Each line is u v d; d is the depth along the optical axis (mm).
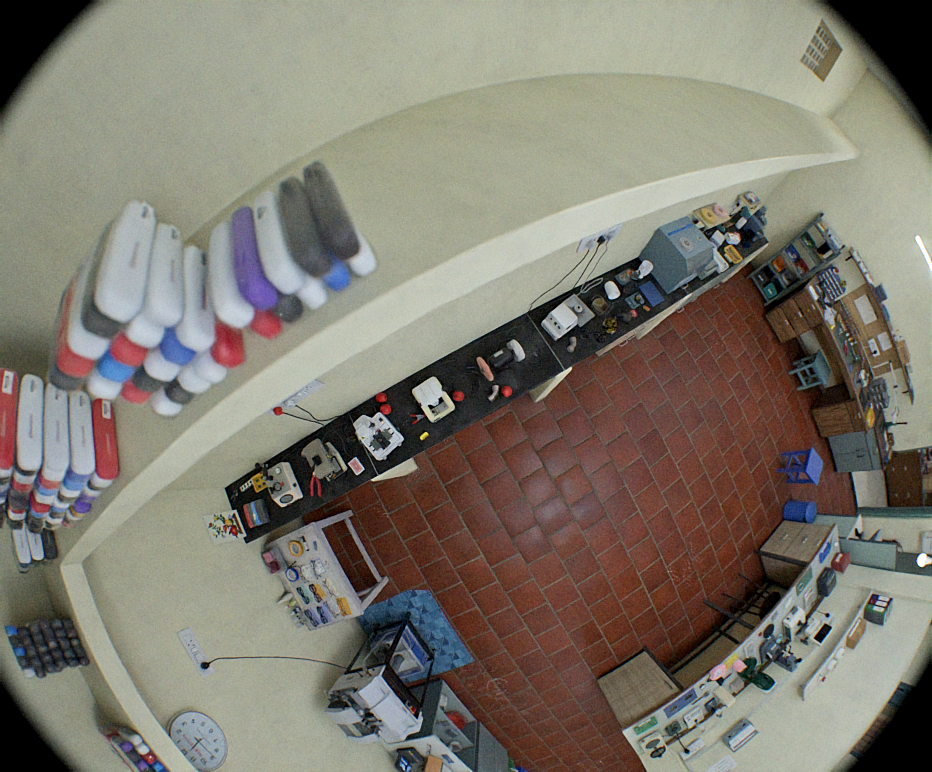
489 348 1779
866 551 840
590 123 386
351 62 293
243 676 942
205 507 1470
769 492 2097
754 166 385
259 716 814
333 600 1674
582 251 1390
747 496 2129
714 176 383
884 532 1147
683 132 380
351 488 1675
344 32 234
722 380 2388
